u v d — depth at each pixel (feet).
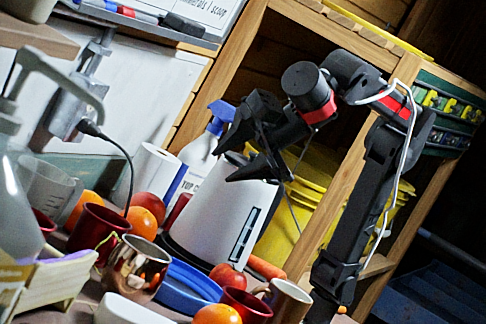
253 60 9.203
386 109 6.428
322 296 7.092
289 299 6.412
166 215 8.029
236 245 7.080
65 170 7.197
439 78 8.874
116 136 7.708
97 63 6.735
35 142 6.775
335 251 6.974
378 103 6.344
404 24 12.193
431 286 14.344
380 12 11.576
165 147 8.587
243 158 7.168
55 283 5.012
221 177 7.054
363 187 6.855
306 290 8.891
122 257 5.790
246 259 7.223
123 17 6.327
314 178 9.240
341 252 6.946
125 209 6.614
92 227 6.154
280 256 8.724
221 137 9.516
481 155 32.757
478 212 31.932
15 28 4.476
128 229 6.214
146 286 5.800
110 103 7.364
